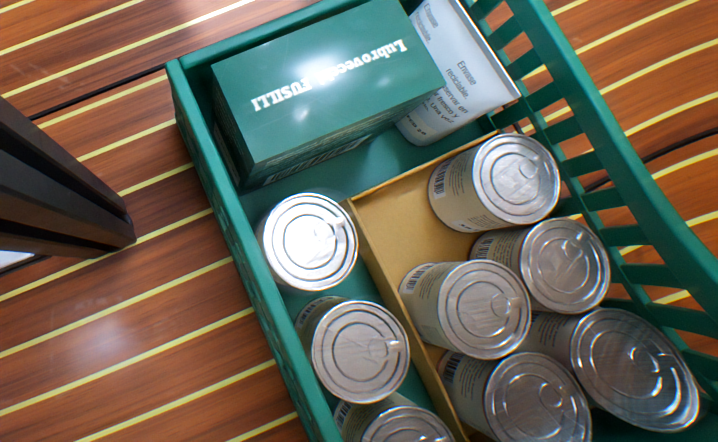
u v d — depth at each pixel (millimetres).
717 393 441
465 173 497
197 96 554
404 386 531
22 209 235
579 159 472
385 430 428
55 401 553
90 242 490
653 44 637
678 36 639
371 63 425
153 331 569
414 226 574
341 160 602
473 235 568
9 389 558
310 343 459
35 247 348
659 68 628
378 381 440
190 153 593
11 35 678
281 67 428
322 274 468
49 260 596
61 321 576
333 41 432
